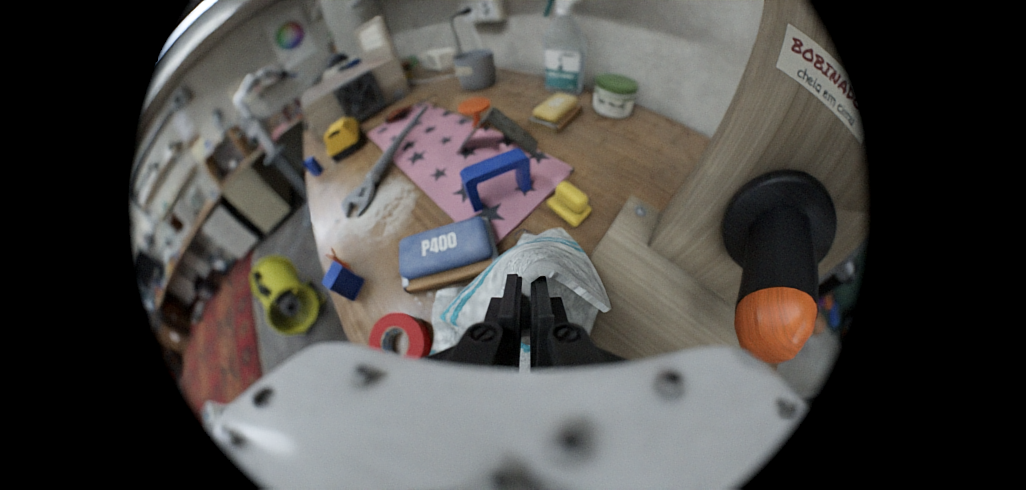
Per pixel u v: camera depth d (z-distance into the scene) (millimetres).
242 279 1232
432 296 213
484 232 212
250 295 1119
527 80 539
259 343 856
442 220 274
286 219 1678
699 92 302
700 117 331
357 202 305
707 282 150
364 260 249
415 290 209
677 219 149
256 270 832
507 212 264
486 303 128
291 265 1091
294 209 1755
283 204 1571
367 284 227
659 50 313
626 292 172
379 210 301
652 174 279
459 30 672
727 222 101
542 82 520
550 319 65
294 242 1462
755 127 67
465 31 658
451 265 200
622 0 290
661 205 244
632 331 150
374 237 270
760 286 54
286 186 1823
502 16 498
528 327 91
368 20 875
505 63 651
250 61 991
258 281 722
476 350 53
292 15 1067
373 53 596
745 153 79
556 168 301
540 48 523
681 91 333
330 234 284
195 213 970
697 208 128
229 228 1163
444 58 689
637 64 371
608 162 304
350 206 306
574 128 368
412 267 198
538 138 359
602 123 371
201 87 635
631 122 368
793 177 51
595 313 163
